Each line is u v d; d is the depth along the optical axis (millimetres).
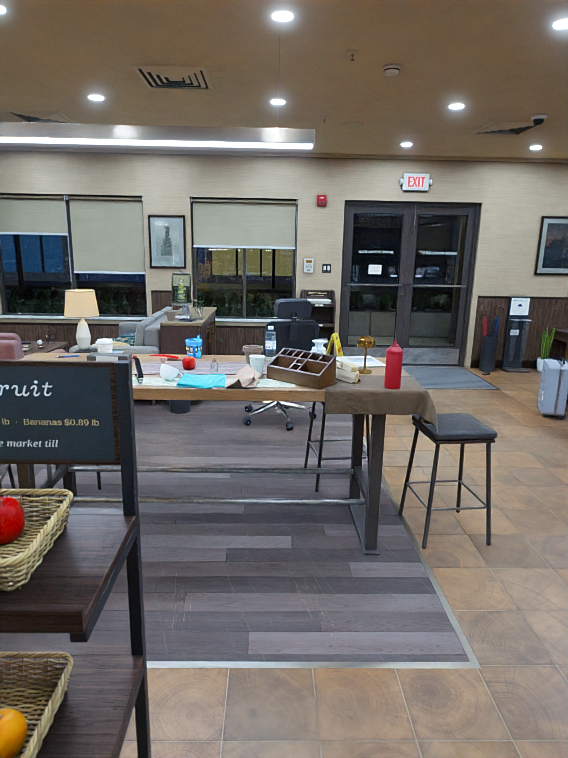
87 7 2672
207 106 4500
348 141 5838
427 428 2789
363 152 6475
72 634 736
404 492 3125
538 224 6853
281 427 4705
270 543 2848
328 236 6844
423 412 2481
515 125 4914
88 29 2943
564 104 4244
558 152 6248
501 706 1850
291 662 2028
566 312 7130
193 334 5128
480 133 5316
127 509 1003
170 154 6573
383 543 2868
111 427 968
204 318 5416
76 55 3349
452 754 1670
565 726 1776
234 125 5178
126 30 2947
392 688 1918
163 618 2257
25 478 2651
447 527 3047
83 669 1042
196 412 5088
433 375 6777
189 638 2145
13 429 965
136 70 3599
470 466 3922
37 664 1052
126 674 1031
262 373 2682
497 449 4272
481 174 6693
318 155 6577
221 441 4337
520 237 6888
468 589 2489
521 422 4972
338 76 3661
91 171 6605
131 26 2892
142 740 1134
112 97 4280
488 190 6741
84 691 990
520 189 6744
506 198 6768
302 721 1777
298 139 2524
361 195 6729
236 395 2462
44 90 4121
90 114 4848
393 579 2555
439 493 3474
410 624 2249
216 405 5326
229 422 4814
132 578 1039
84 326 4737
